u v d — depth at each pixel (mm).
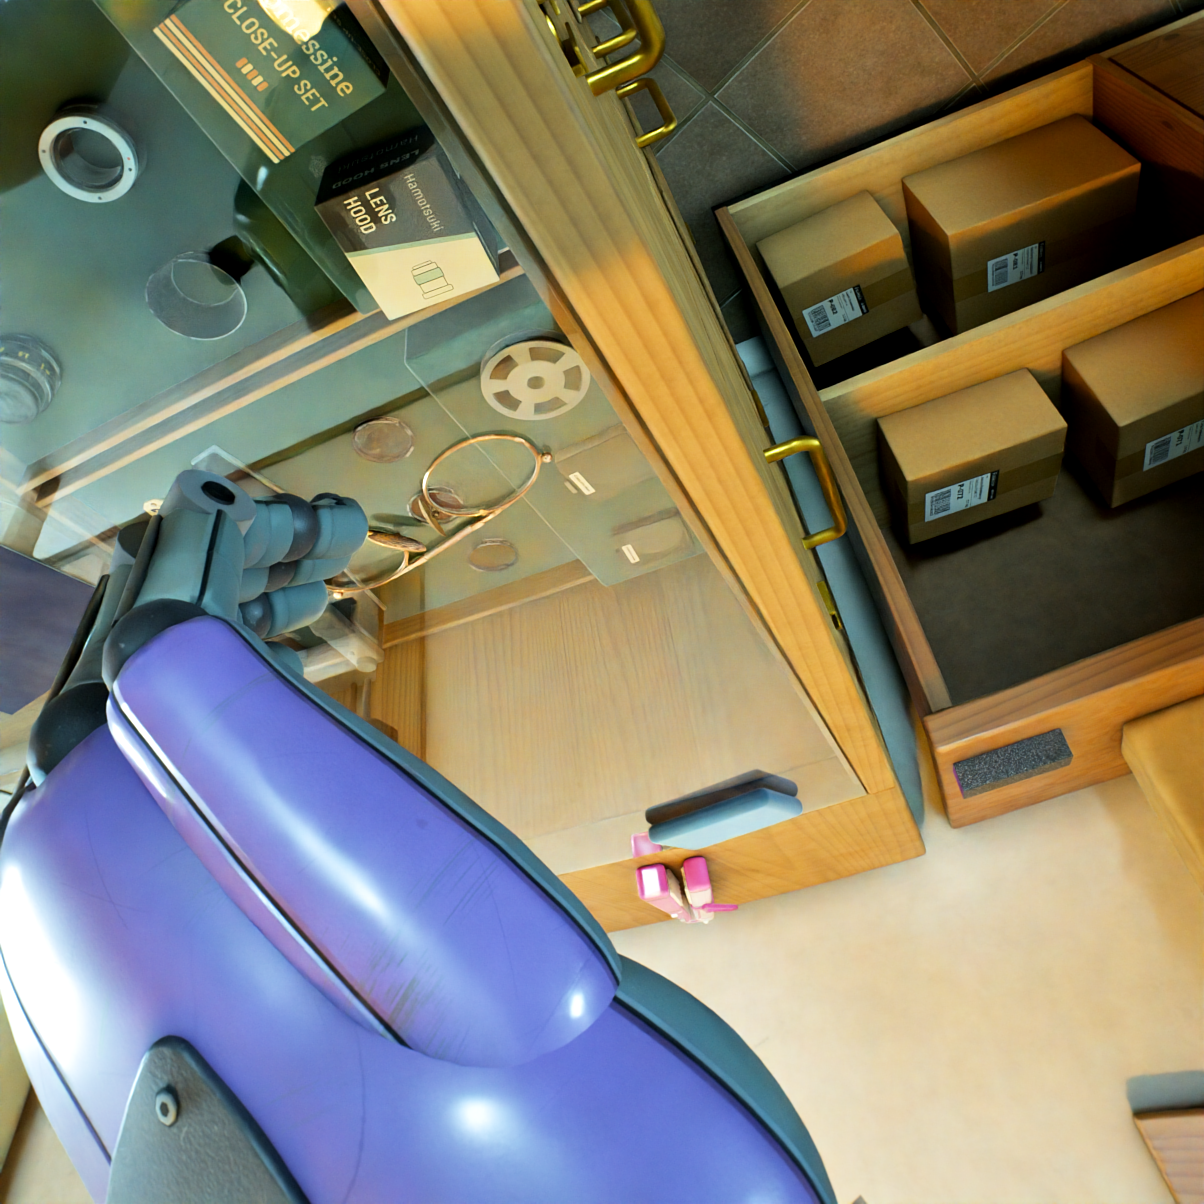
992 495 905
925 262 1187
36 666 294
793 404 1284
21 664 292
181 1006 66
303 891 67
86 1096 72
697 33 1039
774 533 279
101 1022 70
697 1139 57
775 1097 64
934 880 815
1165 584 883
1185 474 885
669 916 867
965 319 1144
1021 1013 706
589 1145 55
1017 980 724
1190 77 919
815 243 1131
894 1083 714
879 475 1014
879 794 574
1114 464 847
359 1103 59
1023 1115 663
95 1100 71
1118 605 895
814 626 338
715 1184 55
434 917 65
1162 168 965
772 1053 773
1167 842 738
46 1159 1031
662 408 226
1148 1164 618
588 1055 60
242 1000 65
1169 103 910
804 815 586
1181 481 947
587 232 181
